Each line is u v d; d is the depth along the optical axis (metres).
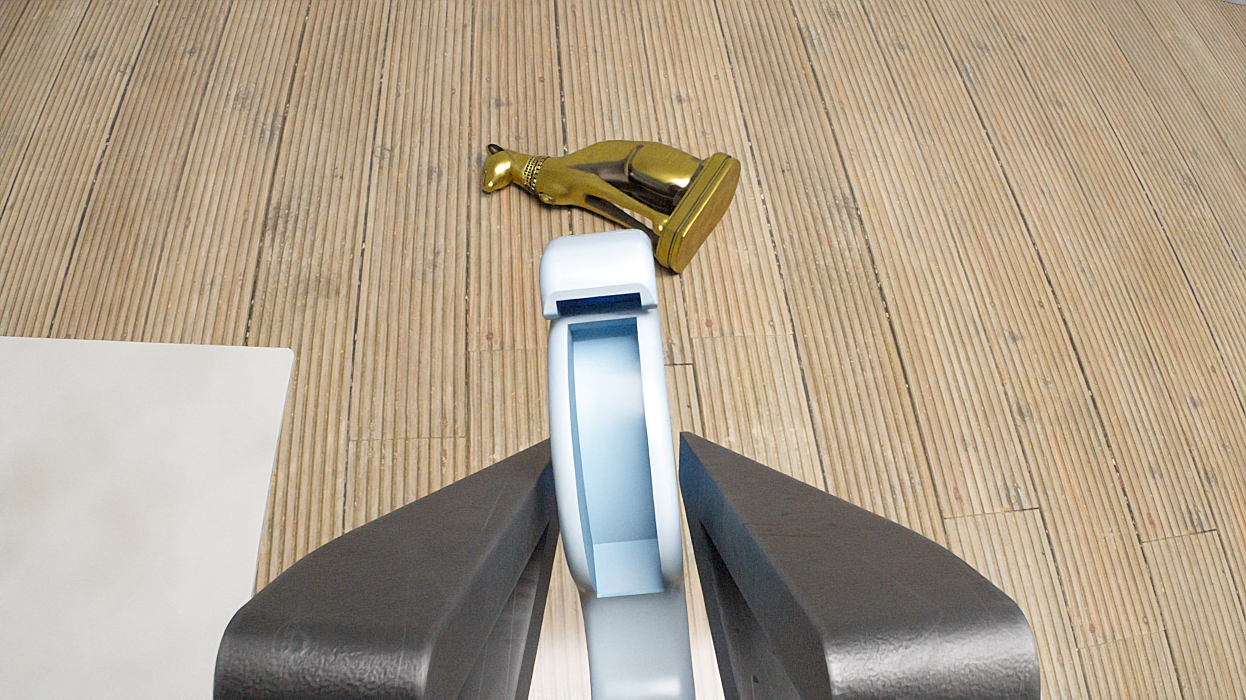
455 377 0.482
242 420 0.452
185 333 0.479
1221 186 0.640
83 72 0.580
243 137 0.558
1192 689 0.424
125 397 0.451
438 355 0.488
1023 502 0.476
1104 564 0.460
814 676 0.072
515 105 0.594
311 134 0.565
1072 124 0.651
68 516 0.413
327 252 0.517
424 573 0.084
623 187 0.540
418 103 0.587
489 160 0.541
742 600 0.117
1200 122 0.680
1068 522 0.472
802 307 0.530
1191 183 0.636
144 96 0.571
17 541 0.402
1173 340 0.549
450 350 0.491
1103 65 0.701
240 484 0.434
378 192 0.544
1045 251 0.576
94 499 0.420
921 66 0.664
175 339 0.476
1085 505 0.479
